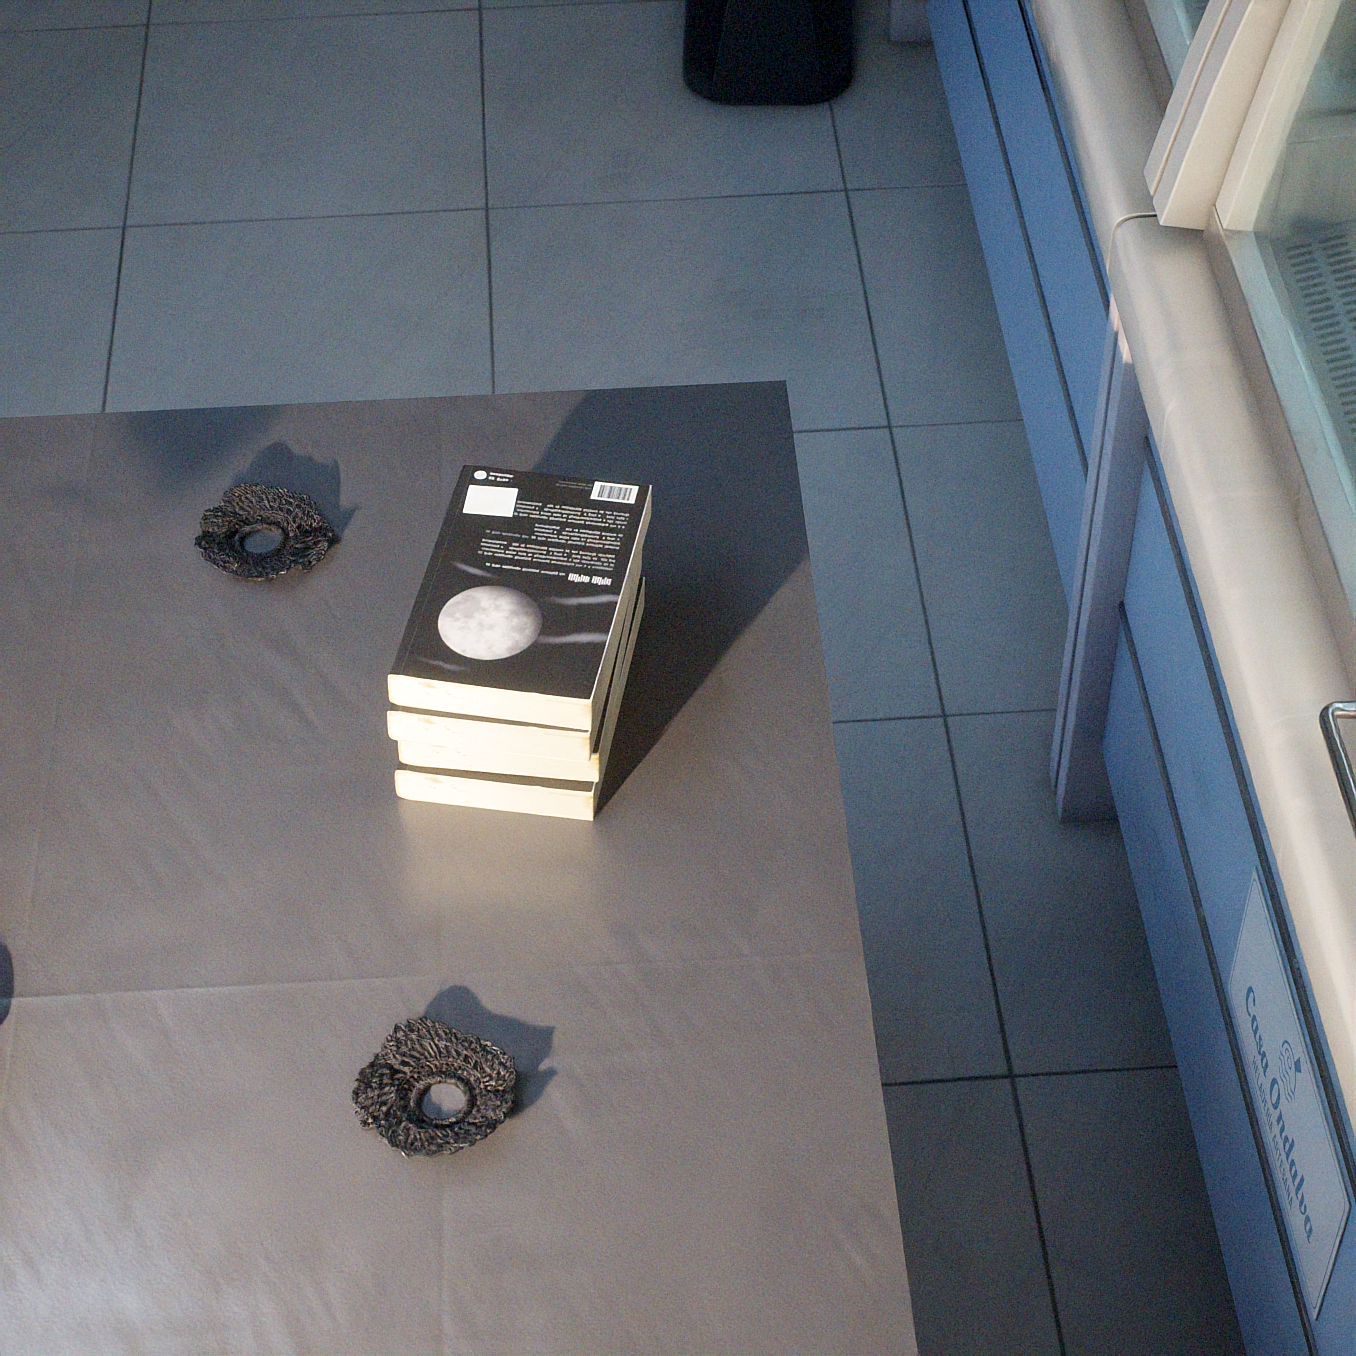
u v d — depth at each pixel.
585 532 1.790
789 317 3.285
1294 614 1.916
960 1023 2.561
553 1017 1.653
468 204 3.448
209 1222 1.556
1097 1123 2.481
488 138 3.545
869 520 3.038
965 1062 2.530
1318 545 1.925
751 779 1.784
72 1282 1.530
